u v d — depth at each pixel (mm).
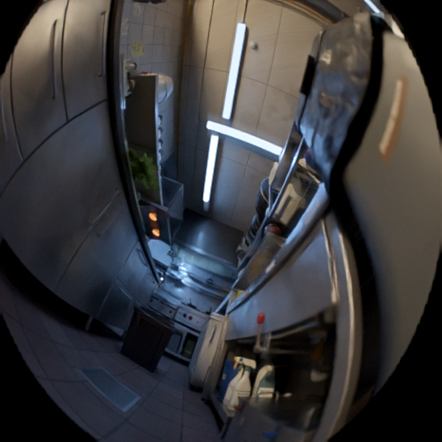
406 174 54
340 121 197
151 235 2273
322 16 791
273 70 1577
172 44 1464
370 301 302
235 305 905
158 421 190
